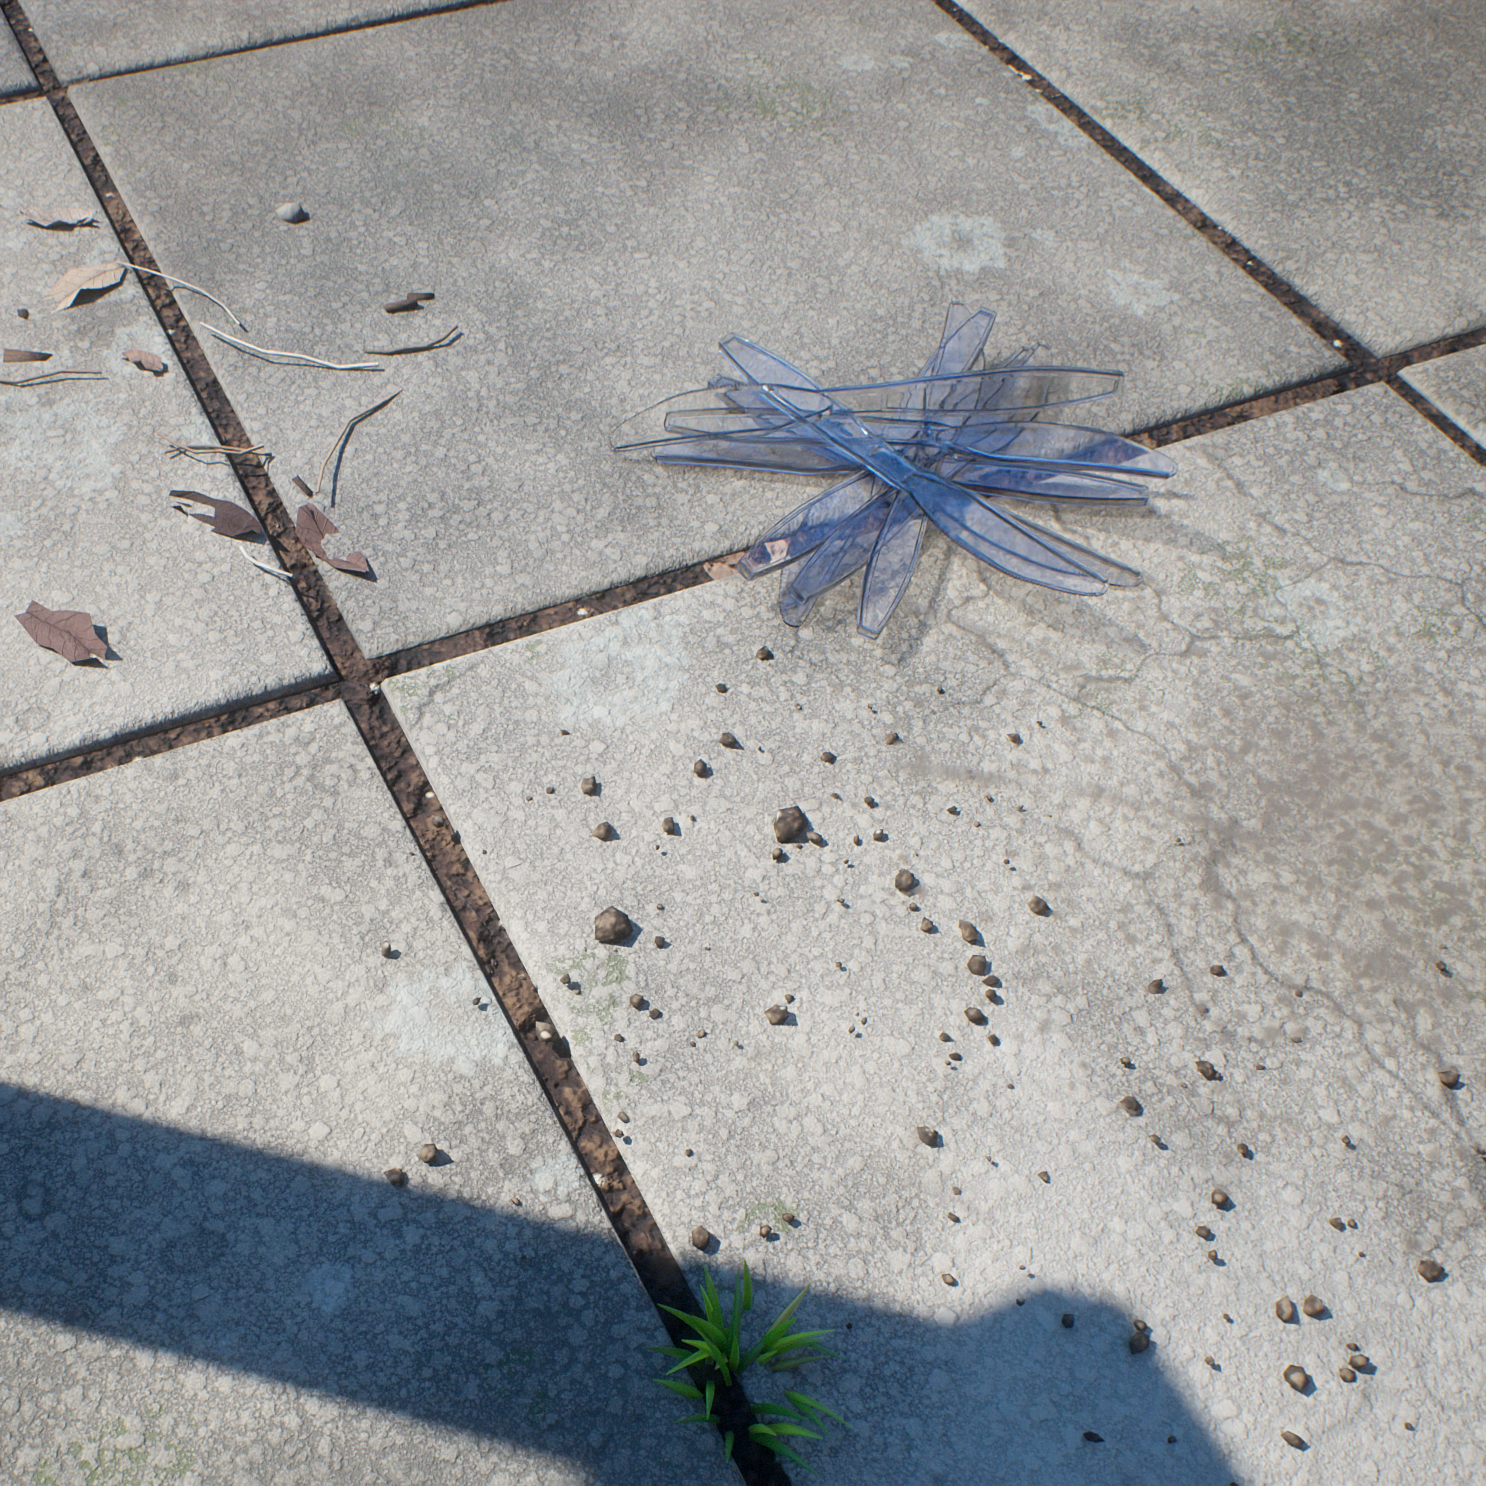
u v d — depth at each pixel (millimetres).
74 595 550
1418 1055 450
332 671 533
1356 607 550
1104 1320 406
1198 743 515
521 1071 446
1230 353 632
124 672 530
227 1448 386
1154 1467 385
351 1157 431
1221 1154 432
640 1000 455
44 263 660
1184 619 547
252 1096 441
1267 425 605
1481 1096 443
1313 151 715
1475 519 576
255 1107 439
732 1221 420
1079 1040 452
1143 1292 410
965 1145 433
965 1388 396
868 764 509
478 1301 408
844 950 469
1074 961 467
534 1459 385
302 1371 397
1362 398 614
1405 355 639
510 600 552
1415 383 626
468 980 463
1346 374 632
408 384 618
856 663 534
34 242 668
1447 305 650
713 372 623
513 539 568
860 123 726
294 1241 417
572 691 526
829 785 504
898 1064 447
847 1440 388
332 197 690
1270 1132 436
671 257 666
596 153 711
